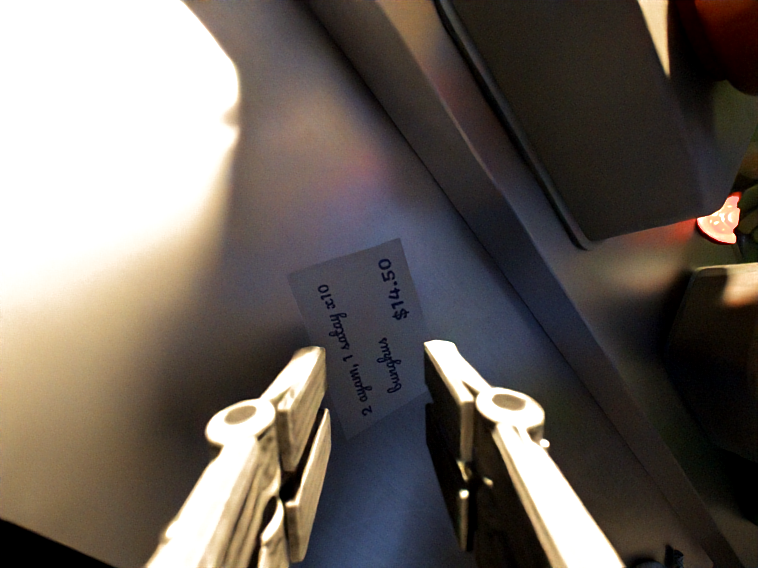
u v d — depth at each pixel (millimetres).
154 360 117
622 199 147
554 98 134
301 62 145
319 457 99
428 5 132
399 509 166
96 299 110
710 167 125
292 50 143
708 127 124
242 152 133
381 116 165
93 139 110
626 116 122
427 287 177
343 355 152
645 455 266
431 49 132
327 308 149
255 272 134
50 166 105
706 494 263
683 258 248
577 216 169
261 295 135
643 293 216
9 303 100
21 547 457
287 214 141
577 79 123
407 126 162
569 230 173
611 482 265
